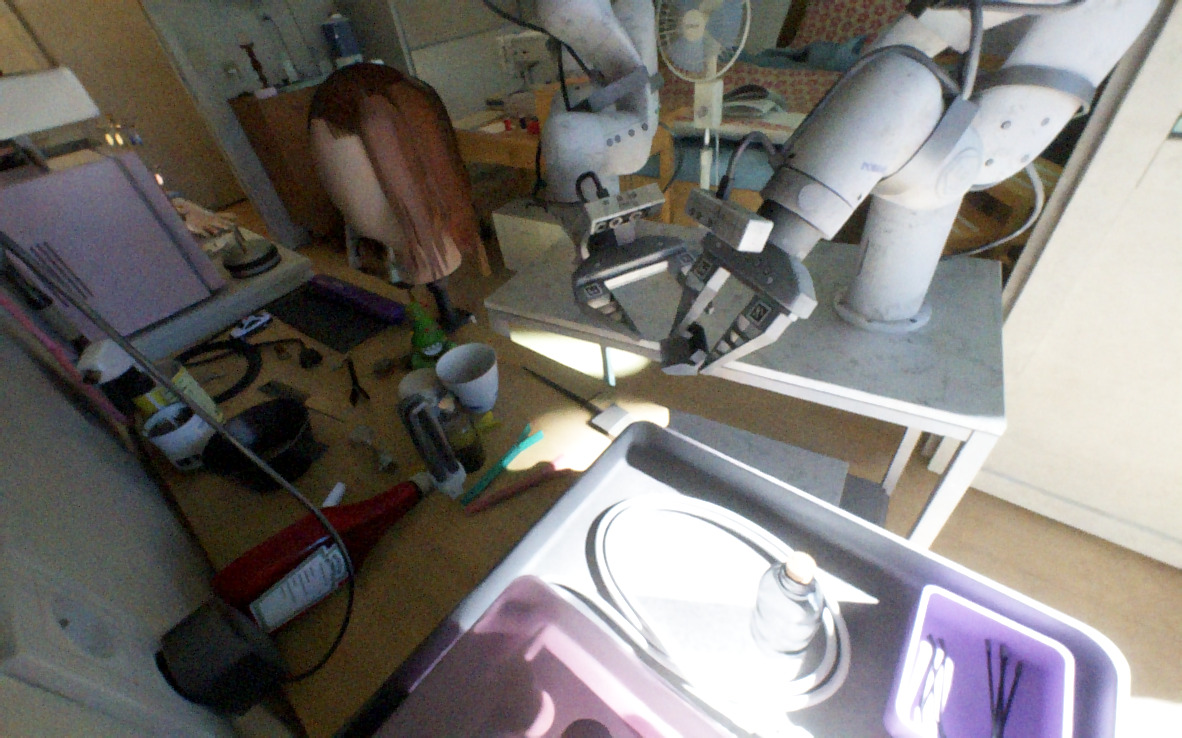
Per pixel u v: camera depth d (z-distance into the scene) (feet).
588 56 2.004
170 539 1.692
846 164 1.257
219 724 0.929
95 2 10.945
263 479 1.847
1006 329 3.280
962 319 2.222
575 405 2.077
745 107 6.157
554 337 6.754
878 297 2.193
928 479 4.291
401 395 2.097
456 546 1.636
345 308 3.015
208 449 1.906
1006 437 3.737
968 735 0.937
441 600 1.498
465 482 1.841
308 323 2.936
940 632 1.075
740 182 6.150
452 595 1.506
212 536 1.815
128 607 1.044
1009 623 0.994
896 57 1.188
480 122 6.776
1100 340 3.031
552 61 5.861
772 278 1.359
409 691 1.127
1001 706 0.940
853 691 1.024
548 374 2.262
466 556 1.602
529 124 5.855
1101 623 3.291
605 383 2.157
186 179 13.194
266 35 9.171
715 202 1.329
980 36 1.126
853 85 1.243
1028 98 1.440
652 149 5.945
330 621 1.498
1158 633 3.204
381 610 1.501
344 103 1.821
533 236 7.624
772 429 4.967
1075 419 3.364
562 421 2.015
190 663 0.893
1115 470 3.379
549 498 1.731
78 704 0.692
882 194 1.454
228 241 3.926
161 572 1.374
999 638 1.028
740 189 6.183
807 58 8.459
